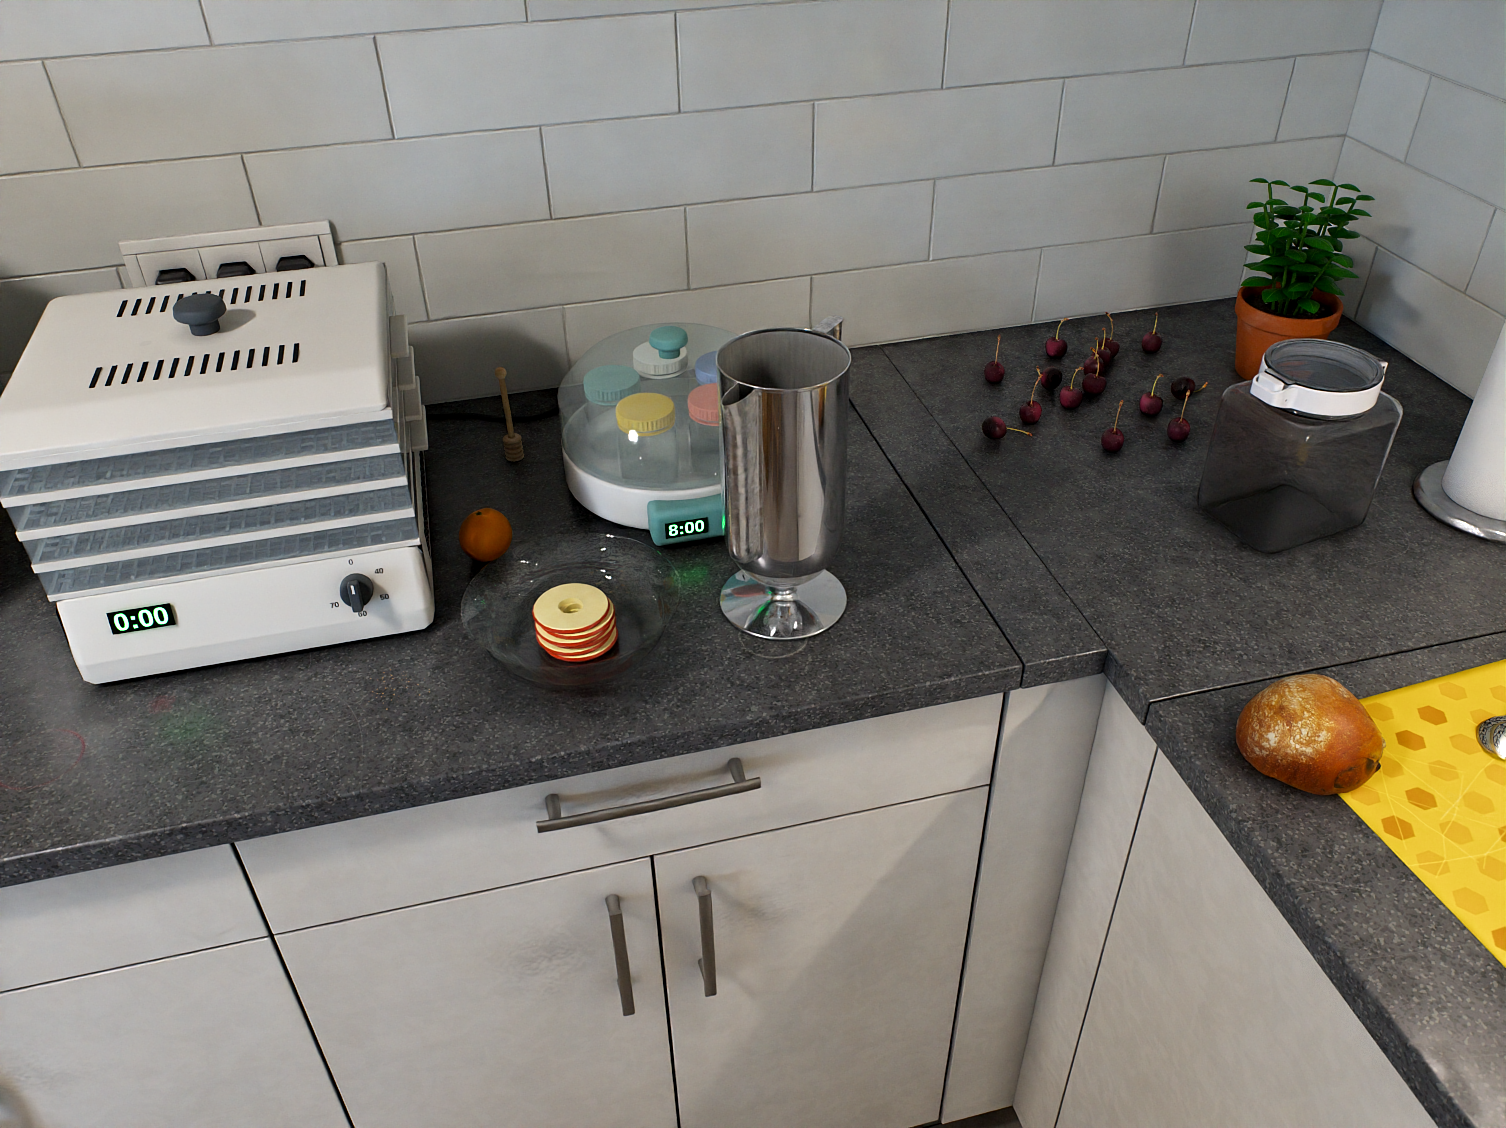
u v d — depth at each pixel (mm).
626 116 1278
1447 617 1074
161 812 914
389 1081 1196
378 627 1059
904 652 1048
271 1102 1168
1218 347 1500
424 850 1017
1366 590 1106
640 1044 1268
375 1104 1213
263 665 1048
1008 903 1278
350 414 951
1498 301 1325
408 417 1085
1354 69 1460
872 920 1241
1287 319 1345
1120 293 1567
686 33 1243
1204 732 964
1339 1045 847
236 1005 1073
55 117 1145
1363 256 1513
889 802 1134
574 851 1065
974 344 1517
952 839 1193
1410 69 1392
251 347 1005
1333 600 1096
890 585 1124
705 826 1089
